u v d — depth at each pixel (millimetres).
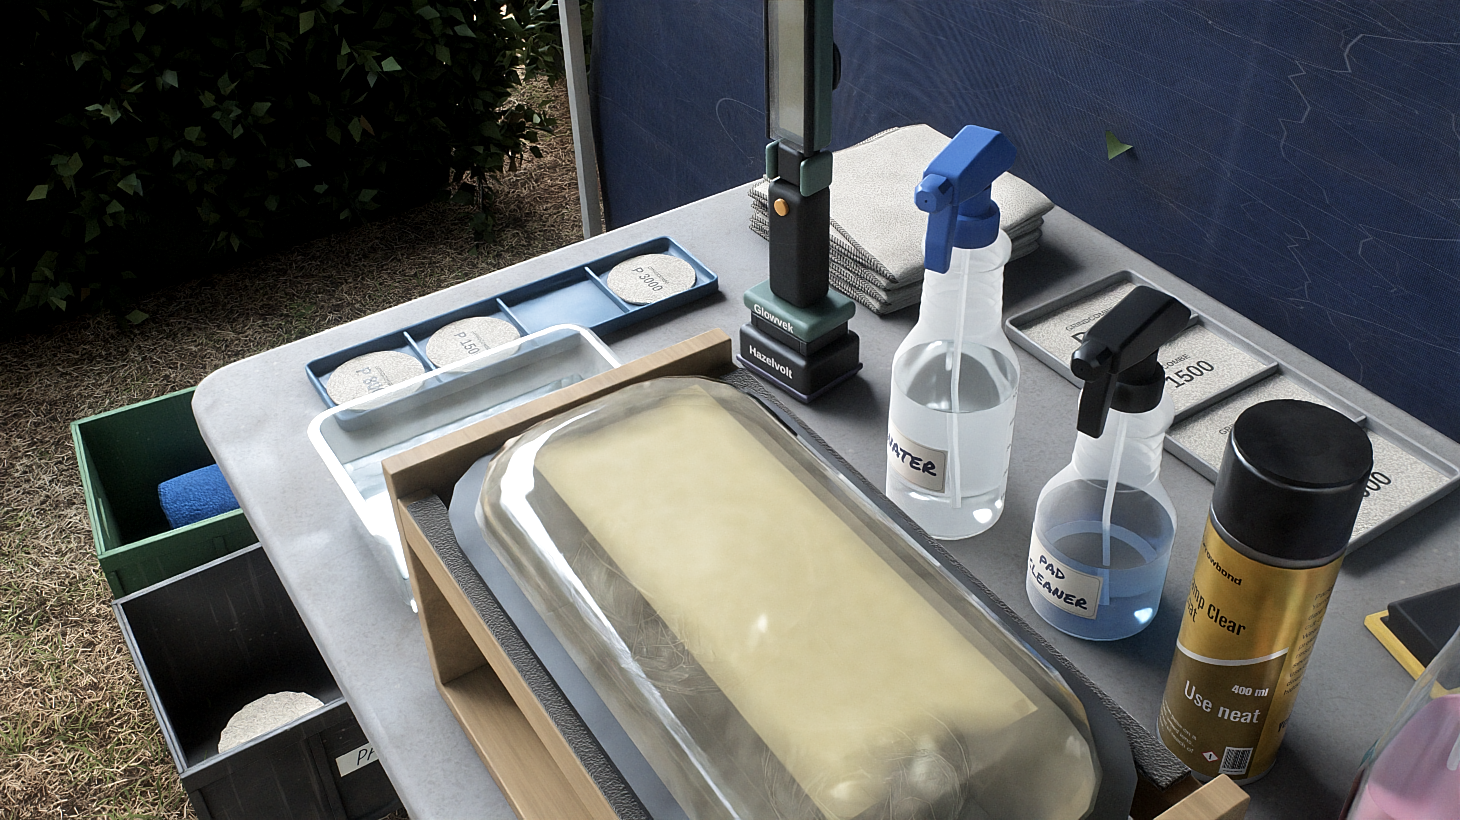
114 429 1926
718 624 599
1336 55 1072
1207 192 1233
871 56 1590
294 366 1102
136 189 2247
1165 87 1231
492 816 768
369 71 2500
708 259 1206
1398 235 1082
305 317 2479
